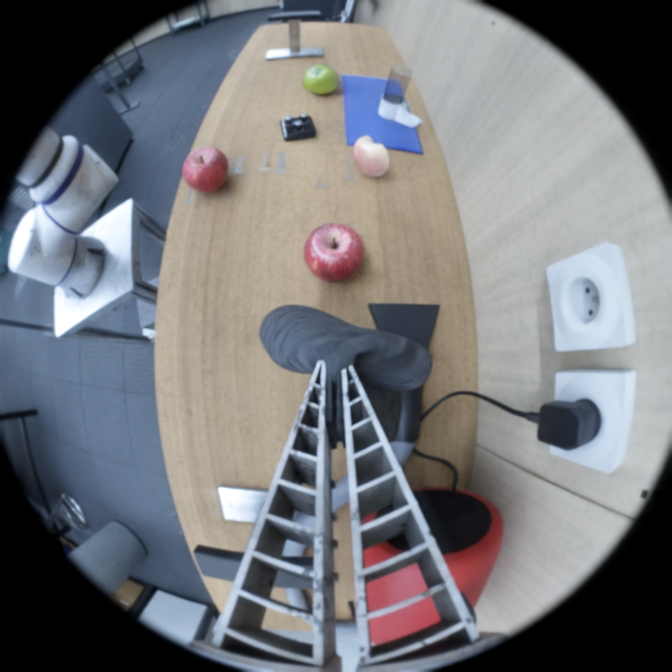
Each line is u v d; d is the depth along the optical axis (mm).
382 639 138
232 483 310
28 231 222
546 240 204
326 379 90
